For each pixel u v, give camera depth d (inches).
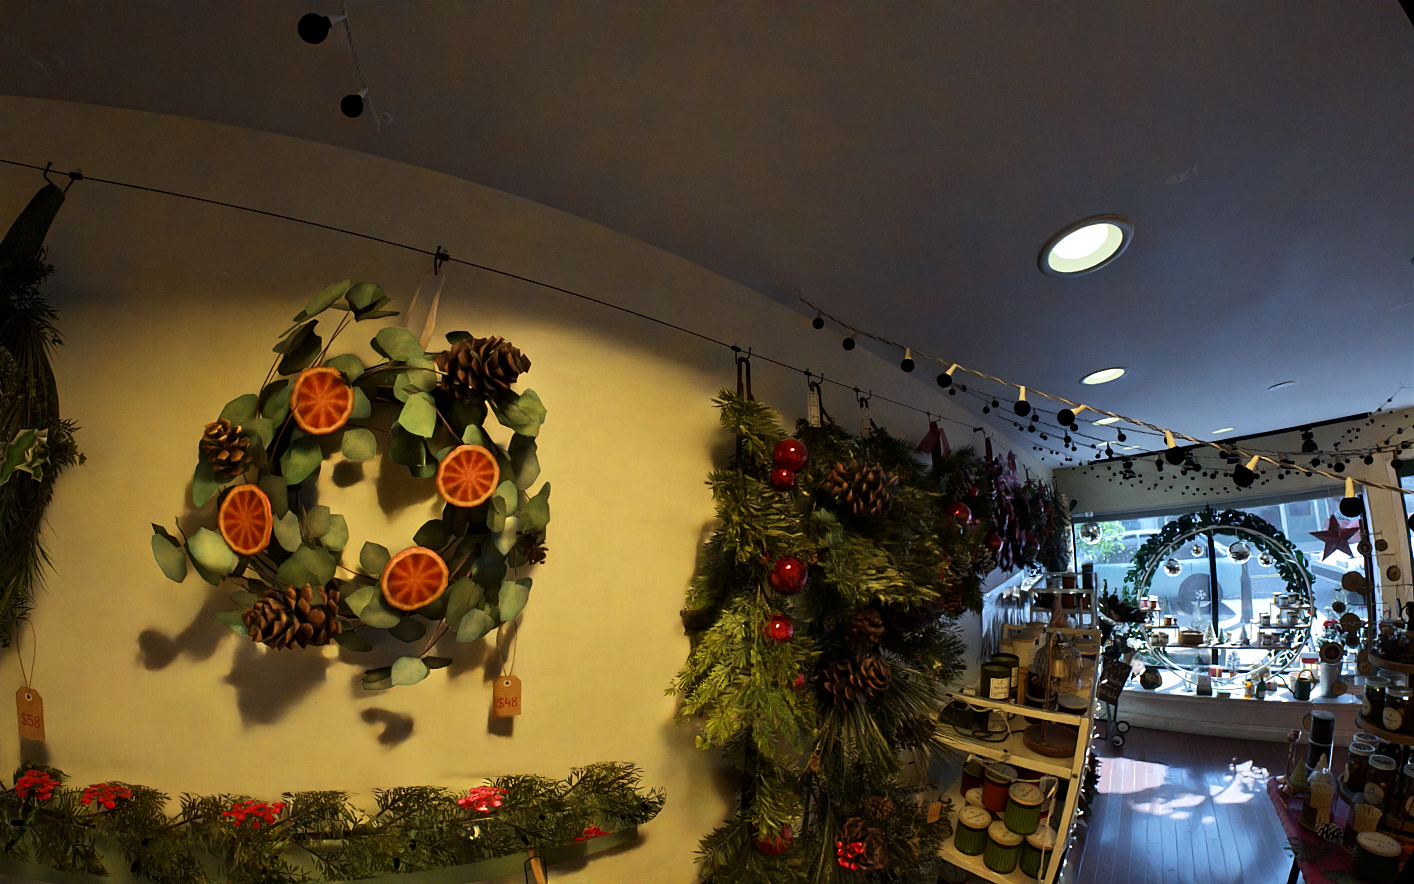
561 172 18.01
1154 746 54.32
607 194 19.83
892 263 24.45
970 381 44.28
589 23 10.36
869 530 23.27
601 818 14.56
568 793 13.34
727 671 15.75
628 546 19.61
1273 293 14.61
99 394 6.49
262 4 5.84
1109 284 21.24
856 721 17.82
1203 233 13.34
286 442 10.34
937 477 33.77
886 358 39.97
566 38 10.88
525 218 19.49
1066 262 21.11
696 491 22.68
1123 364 33.44
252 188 10.86
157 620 6.95
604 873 14.17
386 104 12.10
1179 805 33.81
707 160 17.49
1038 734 21.67
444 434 13.49
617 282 22.29
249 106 9.47
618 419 20.70
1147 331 25.82
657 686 18.75
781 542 19.41
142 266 7.69
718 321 26.43
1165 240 15.28
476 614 12.96
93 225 5.90
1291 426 45.88
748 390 23.80
